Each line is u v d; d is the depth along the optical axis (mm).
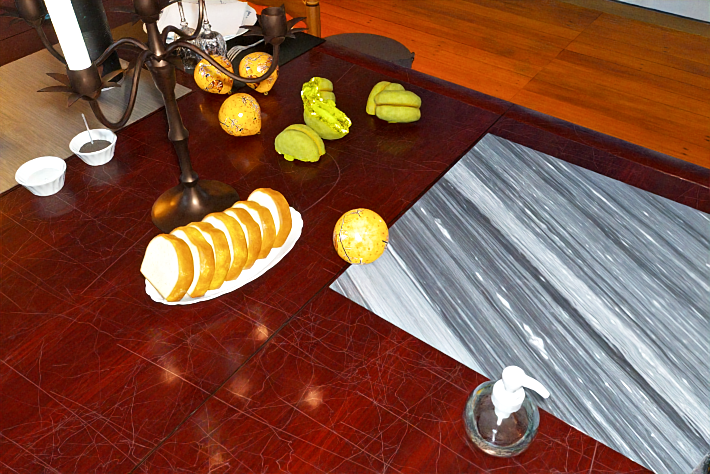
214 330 764
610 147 1060
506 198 955
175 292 743
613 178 994
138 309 790
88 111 1152
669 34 3126
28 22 747
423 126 1112
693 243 877
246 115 1038
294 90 1212
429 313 782
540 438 654
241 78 762
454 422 668
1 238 893
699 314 779
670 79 2775
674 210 932
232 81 1187
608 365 722
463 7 3395
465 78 2789
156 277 763
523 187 976
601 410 677
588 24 3221
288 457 639
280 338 755
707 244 876
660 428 661
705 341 747
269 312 786
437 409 680
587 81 2764
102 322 775
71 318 780
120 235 896
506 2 3445
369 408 682
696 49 2998
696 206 941
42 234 899
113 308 792
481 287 815
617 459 636
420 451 643
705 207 939
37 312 787
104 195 966
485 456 639
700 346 742
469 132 1097
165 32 768
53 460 637
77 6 1092
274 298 804
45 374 717
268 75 751
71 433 660
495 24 3226
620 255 860
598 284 818
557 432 659
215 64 753
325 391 698
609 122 2507
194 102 1179
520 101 2635
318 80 1072
